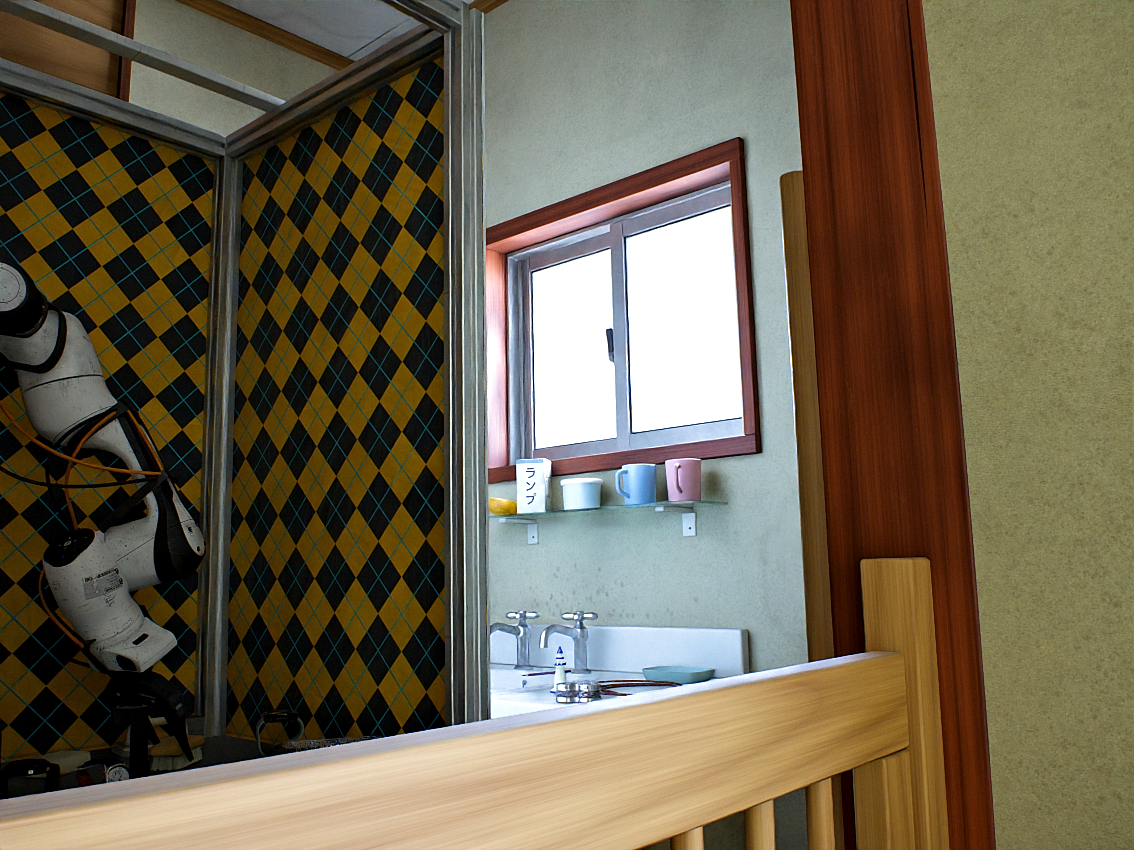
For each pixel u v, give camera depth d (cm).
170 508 132.8
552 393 229.0
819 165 85.2
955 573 73.6
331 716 146.1
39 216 154.4
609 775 45.1
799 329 91.8
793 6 88.7
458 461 127.9
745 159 186.6
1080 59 71.3
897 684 69.7
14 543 145.8
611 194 206.7
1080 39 71.4
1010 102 74.5
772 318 179.0
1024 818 68.6
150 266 168.3
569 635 188.9
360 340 151.2
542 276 235.3
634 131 206.5
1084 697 66.8
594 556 201.9
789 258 93.4
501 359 233.3
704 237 200.2
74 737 148.9
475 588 126.9
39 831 26.8
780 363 176.9
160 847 29.2
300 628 153.6
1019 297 72.7
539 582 211.7
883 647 73.0
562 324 229.1
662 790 47.9
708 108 193.8
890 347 79.1
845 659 66.9
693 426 196.1
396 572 139.7
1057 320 70.7
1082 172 70.4
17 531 146.3
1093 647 66.8
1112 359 67.9
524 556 215.6
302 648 152.7
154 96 227.3
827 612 87.4
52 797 28.6
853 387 80.9
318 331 158.9
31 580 147.0
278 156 173.0
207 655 163.7
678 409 200.2
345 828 34.2
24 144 153.8
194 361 172.7
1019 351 72.3
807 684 59.9
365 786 35.1
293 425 160.7
